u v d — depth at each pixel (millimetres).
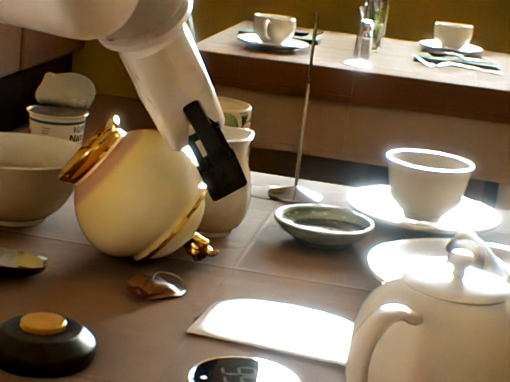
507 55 2810
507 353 645
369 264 911
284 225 1000
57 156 1040
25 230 968
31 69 2941
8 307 790
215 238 1006
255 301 850
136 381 693
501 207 2448
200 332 777
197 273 907
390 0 3122
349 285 919
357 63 2285
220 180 850
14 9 645
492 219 1109
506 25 3084
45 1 623
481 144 2210
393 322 624
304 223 1053
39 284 842
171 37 769
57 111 1191
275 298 869
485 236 1113
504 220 1184
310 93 2243
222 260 947
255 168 3313
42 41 2866
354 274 949
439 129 2220
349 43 2683
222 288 878
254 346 765
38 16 636
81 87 1184
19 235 953
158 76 774
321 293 892
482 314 653
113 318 791
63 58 3190
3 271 846
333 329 810
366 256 1003
